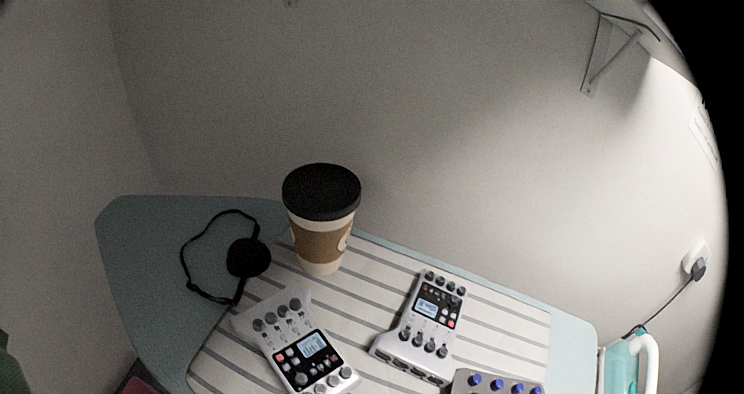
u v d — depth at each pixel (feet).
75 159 1.742
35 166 1.339
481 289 1.365
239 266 1.383
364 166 1.582
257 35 1.202
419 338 1.053
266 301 1.173
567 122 0.825
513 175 1.168
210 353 1.133
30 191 1.360
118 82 1.819
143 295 1.289
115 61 1.659
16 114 0.950
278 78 1.373
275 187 2.058
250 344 1.173
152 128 2.187
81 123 1.651
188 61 1.481
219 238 1.538
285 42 1.188
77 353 2.202
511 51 0.767
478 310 1.287
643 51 0.291
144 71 1.679
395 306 1.307
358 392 1.057
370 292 1.352
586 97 0.684
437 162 1.347
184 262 1.401
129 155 2.347
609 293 1.203
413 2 0.811
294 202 1.051
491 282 1.399
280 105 1.507
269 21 1.116
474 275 1.428
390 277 1.406
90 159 1.907
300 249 1.252
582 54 0.565
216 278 1.381
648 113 0.466
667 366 0.974
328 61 1.192
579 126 0.795
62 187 1.699
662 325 0.920
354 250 1.505
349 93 1.284
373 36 1.009
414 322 1.133
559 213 1.142
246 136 1.801
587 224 1.065
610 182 0.837
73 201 1.870
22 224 1.348
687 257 0.540
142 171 2.599
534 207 1.213
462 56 0.901
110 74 1.689
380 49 1.045
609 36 0.395
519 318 1.246
